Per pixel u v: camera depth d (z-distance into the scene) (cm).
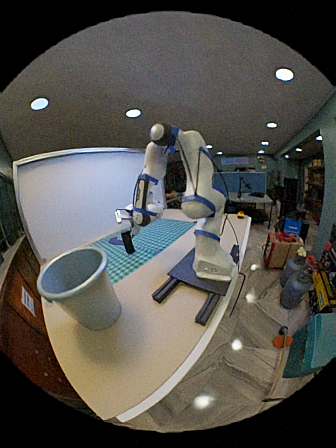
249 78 56.9
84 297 25.2
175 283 54.7
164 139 40.4
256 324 78.0
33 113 45.2
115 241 106.9
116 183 133.5
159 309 43.0
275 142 272.3
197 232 50.5
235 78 64.7
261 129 203.1
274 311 82.5
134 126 202.0
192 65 55.0
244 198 285.9
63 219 91.0
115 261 78.3
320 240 105.6
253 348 55.2
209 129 250.5
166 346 27.5
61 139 147.6
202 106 144.6
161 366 20.3
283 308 80.1
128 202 151.1
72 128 131.3
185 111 163.1
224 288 44.0
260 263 161.9
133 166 148.3
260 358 42.3
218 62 44.9
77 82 45.1
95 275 28.0
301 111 69.8
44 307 33.6
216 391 25.8
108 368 17.1
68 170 87.3
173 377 16.4
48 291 24.2
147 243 99.7
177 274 56.7
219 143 379.5
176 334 31.8
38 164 61.5
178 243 94.7
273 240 132.6
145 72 63.1
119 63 41.6
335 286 29.4
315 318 29.5
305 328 33.8
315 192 261.6
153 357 23.5
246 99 103.4
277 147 321.8
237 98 106.8
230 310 104.2
